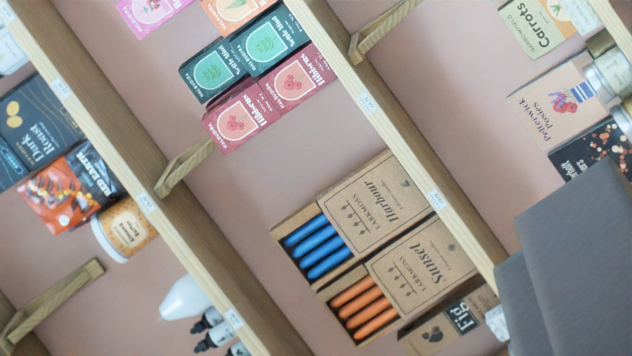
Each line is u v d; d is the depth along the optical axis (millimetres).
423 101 2774
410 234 2645
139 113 2799
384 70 2768
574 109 2721
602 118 2712
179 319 2857
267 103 2583
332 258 2656
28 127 2613
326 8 2697
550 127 2746
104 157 2586
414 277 2655
